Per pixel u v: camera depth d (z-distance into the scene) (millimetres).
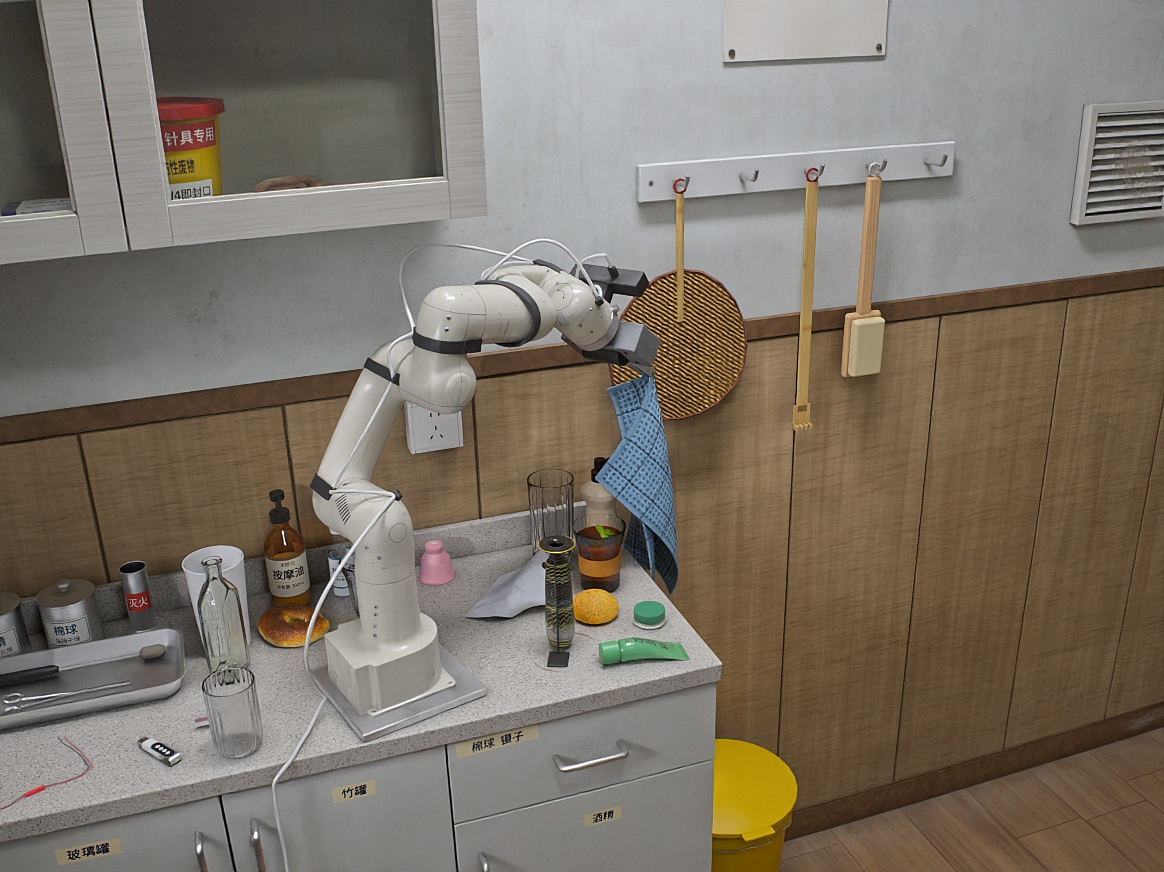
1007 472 2307
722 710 2273
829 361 2062
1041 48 1985
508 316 1492
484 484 1914
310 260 1689
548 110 1730
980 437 2249
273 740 1474
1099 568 2505
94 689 1576
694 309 1887
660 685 1593
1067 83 2029
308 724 1505
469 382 1474
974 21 1921
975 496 2300
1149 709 2742
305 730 1493
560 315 1584
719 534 2116
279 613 1715
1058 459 2343
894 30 1877
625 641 1617
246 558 1817
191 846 1447
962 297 2109
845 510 2197
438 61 1405
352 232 1696
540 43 1690
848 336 2015
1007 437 2273
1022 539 2389
